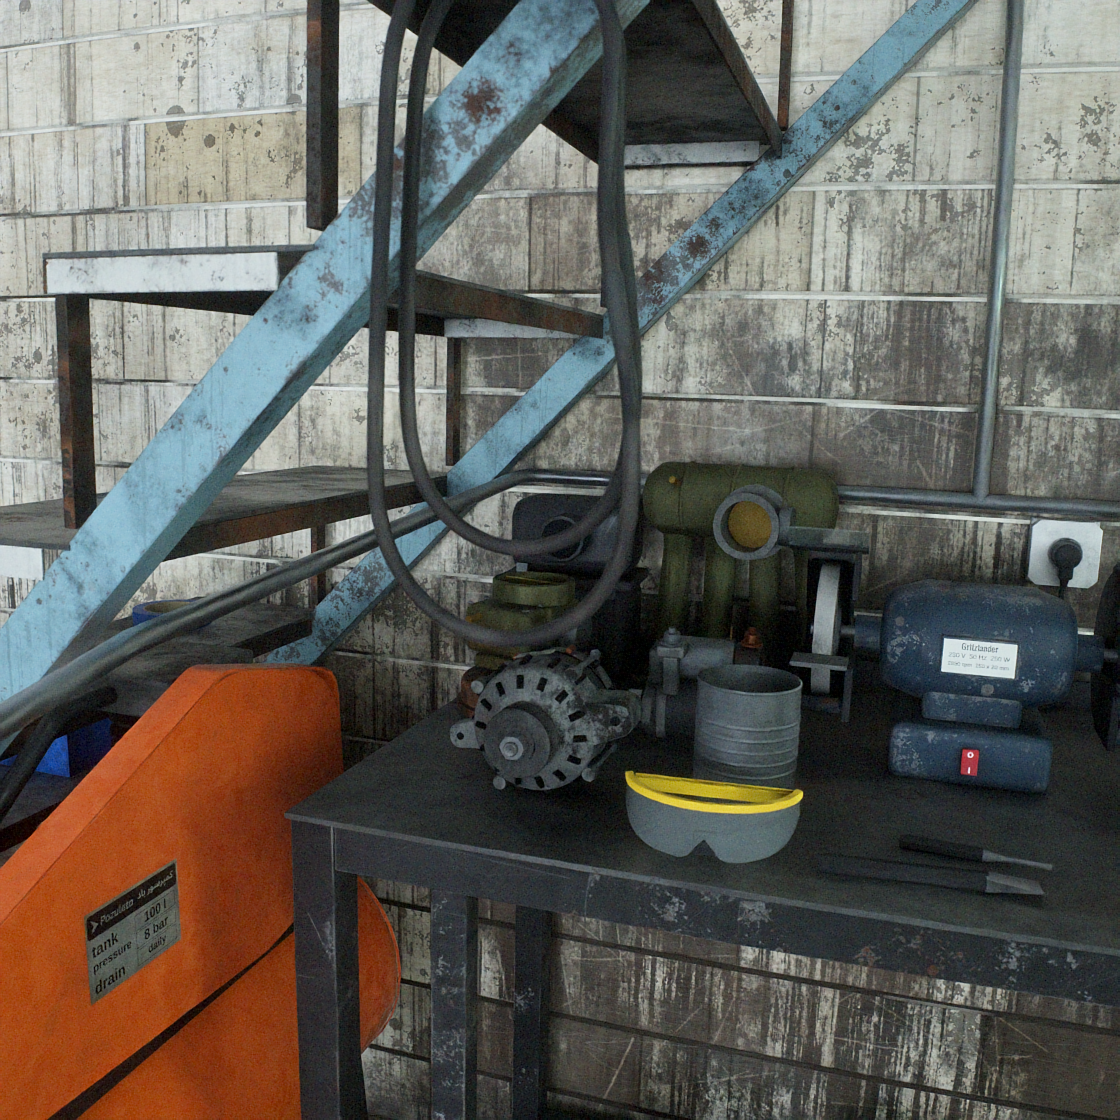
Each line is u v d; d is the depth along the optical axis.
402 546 1.573
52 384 1.805
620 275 0.610
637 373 0.650
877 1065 1.528
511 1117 1.740
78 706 1.075
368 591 1.602
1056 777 1.089
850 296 1.381
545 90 0.673
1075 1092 1.444
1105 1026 1.418
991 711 1.064
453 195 0.703
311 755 1.277
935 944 0.791
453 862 0.911
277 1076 1.256
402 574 0.682
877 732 1.224
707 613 1.397
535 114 0.691
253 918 1.178
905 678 1.083
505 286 1.525
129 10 1.649
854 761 1.126
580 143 1.311
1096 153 1.265
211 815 1.090
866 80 1.279
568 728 0.978
